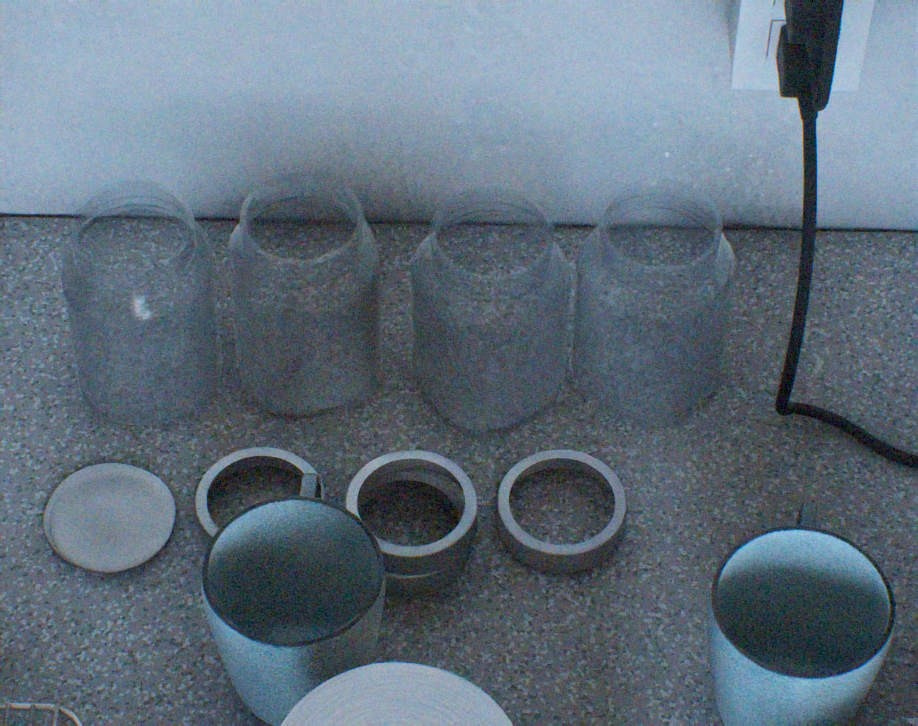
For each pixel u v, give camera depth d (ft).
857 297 4.988
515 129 4.910
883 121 4.876
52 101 4.874
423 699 3.684
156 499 4.644
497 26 4.705
